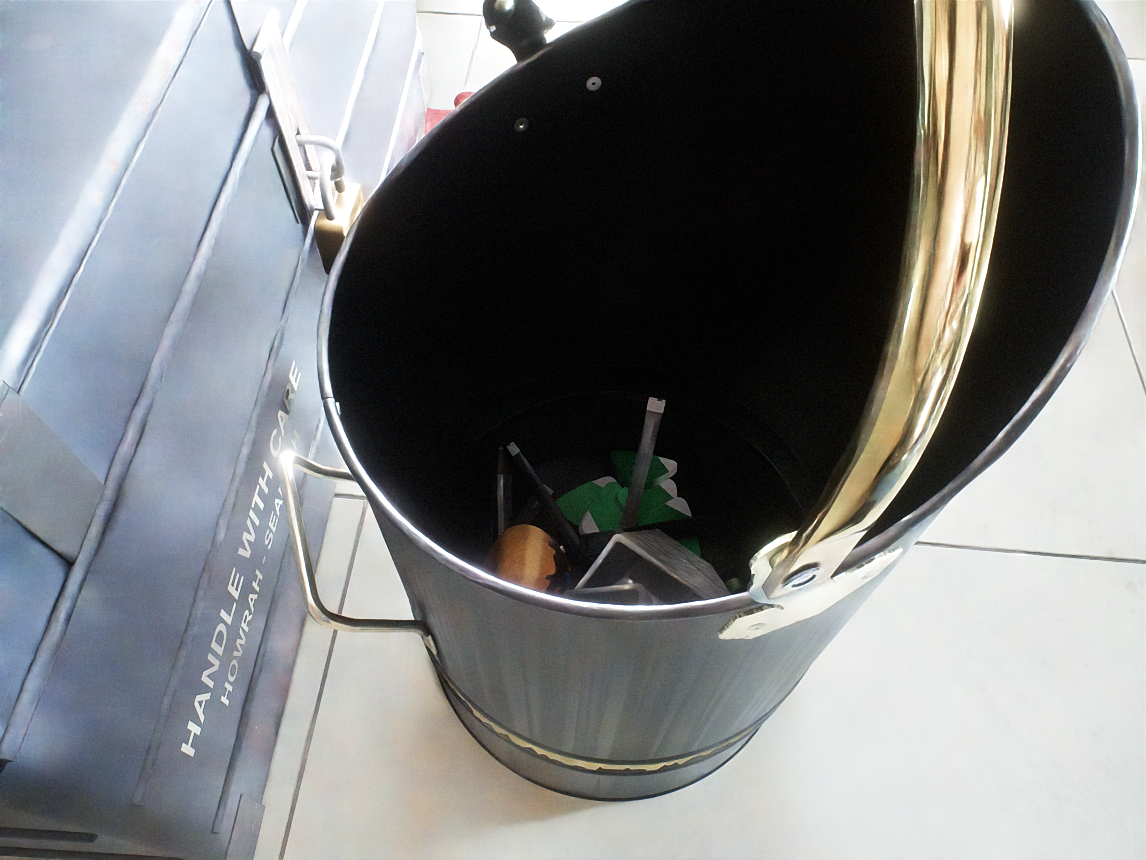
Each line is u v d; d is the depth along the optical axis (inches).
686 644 10.39
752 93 14.26
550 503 22.38
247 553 17.84
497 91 13.87
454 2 37.40
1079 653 22.31
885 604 22.92
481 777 20.40
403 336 15.88
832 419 17.92
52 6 14.13
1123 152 9.00
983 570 23.51
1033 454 25.54
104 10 14.10
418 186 14.05
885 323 15.10
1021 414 8.69
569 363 21.05
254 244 17.35
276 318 18.78
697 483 24.39
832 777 20.55
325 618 13.25
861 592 11.00
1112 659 22.24
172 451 14.41
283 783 20.24
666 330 19.97
